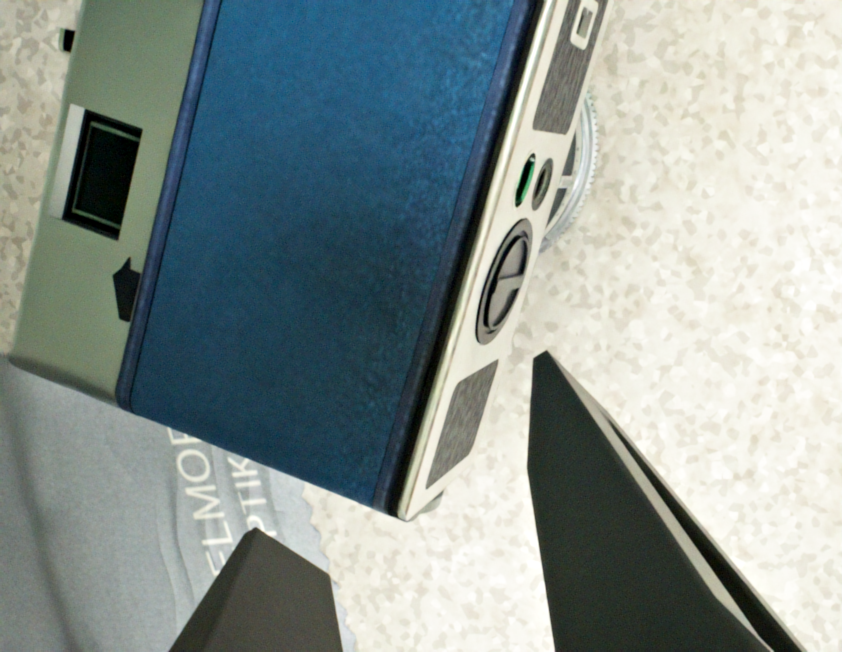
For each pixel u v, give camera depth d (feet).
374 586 0.659
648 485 0.219
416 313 0.438
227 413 0.463
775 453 0.593
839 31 0.556
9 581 0.715
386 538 0.653
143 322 0.466
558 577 0.193
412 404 0.443
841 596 0.596
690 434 0.602
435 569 0.648
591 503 0.206
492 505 0.634
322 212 0.441
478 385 0.502
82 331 0.473
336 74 0.432
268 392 0.458
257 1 0.435
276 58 0.437
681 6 0.572
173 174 0.453
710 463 0.602
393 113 0.429
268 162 0.443
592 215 0.598
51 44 0.657
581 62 0.483
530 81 0.417
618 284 0.600
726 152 0.577
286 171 0.442
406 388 0.443
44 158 0.669
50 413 0.650
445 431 0.471
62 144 0.463
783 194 0.574
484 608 0.644
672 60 0.577
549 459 0.230
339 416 0.452
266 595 0.290
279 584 0.298
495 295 0.472
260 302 0.453
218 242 0.453
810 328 0.580
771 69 0.566
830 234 0.571
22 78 0.665
